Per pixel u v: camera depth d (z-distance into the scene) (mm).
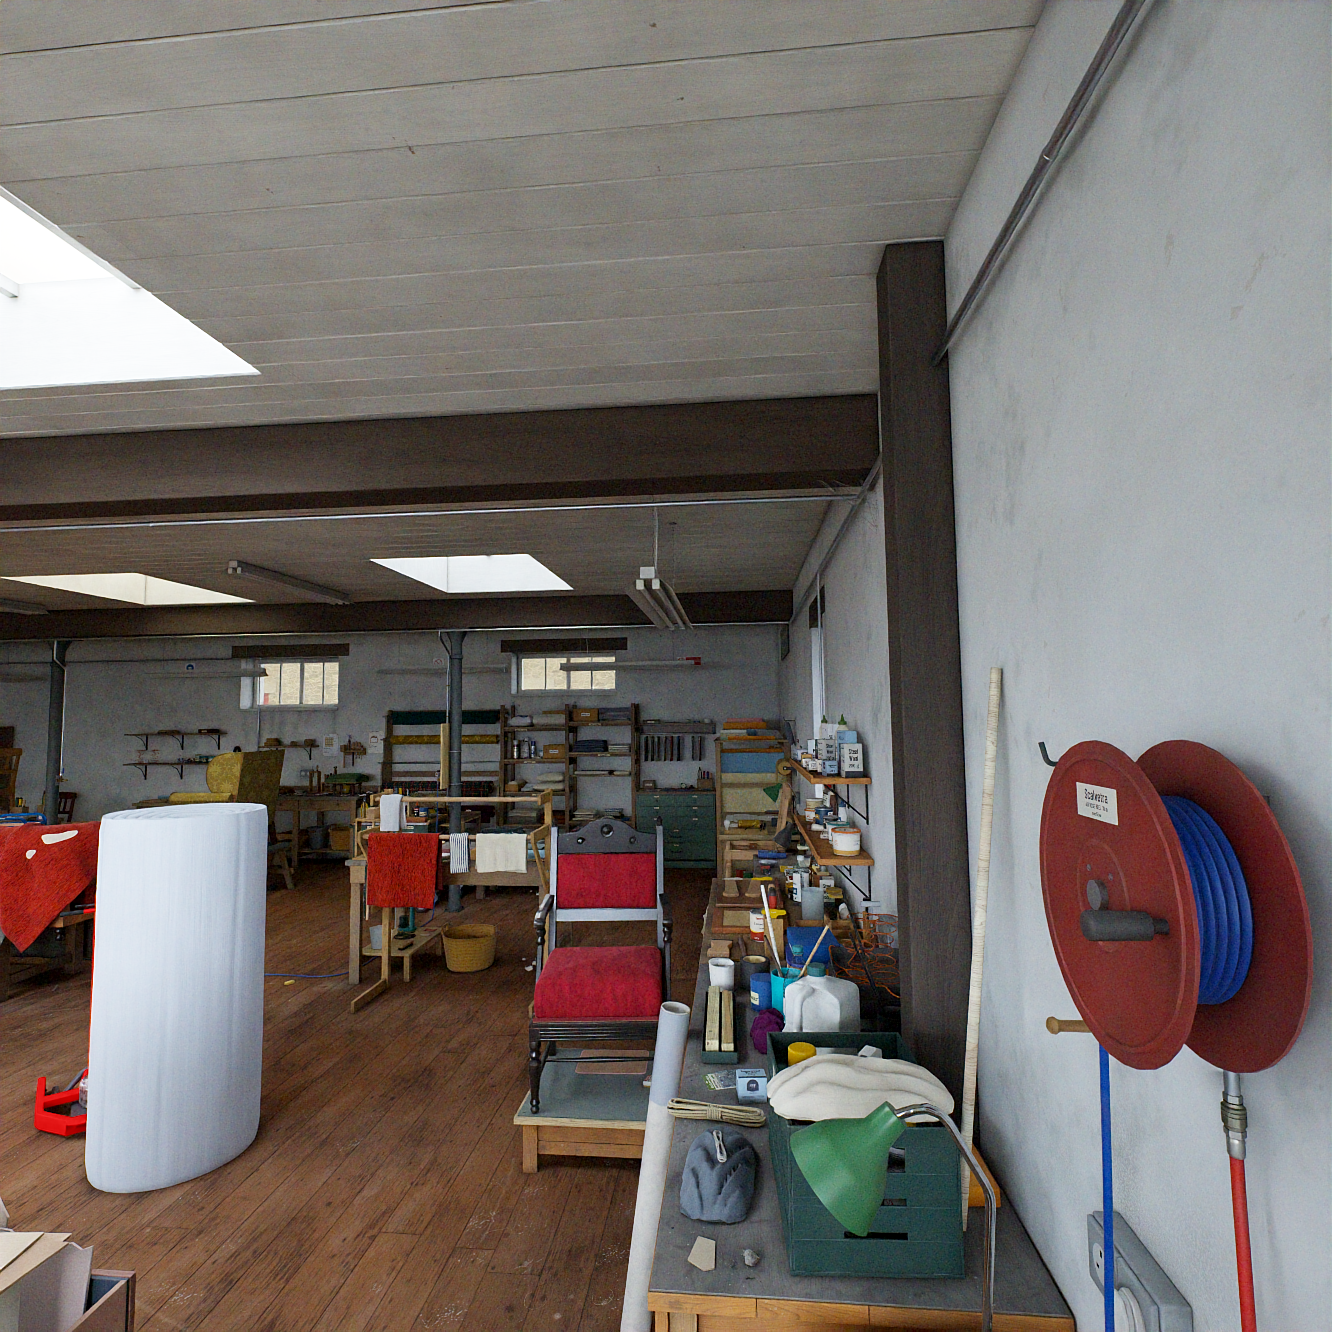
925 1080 1393
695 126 1477
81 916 4957
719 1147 1586
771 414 2743
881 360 1933
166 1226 2722
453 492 2920
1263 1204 764
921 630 1775
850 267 1948
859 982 2229
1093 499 1098
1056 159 1200
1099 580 1084
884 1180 1040
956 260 1740
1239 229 773
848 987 1899
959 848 1731
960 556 1752
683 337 2299
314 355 2385
